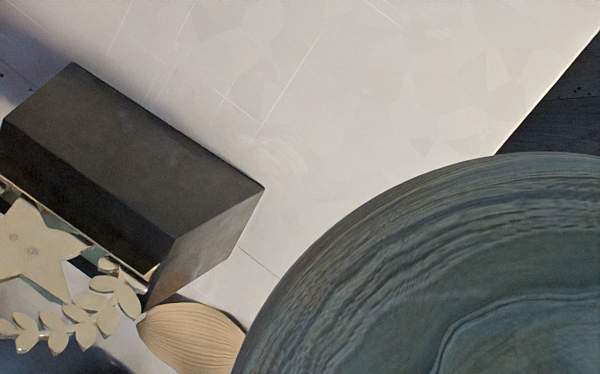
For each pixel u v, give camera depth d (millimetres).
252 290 397
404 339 71
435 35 308
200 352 412
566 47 291
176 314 415
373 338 73
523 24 293
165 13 347
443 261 74
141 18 353
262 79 344
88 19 364
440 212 81
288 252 379
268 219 375
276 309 88
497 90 308
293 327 82
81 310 280
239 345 406
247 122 356
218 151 369
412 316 72
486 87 309
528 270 70
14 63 392
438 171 93
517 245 73
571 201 77
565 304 67
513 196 79
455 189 84
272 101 347
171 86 363
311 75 335
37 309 467
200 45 348
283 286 92
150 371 452
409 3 306
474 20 300
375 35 317
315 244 95
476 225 77
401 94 324
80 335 271
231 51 344
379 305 75
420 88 320
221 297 407
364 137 338
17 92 399
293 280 90
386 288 76
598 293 67
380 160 340
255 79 345
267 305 93
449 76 313
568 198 77
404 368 69
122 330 446
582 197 77
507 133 314
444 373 67
